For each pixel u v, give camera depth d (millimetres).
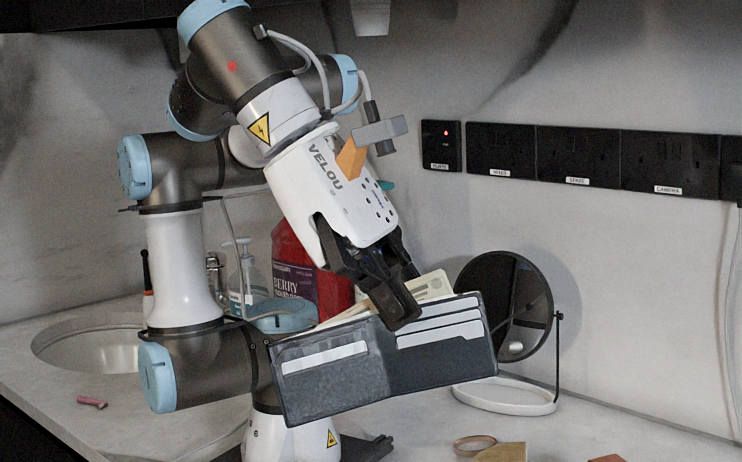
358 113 1614
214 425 1302
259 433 1076
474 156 1410
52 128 1853
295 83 731
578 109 1258
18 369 1567
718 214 1127
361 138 705
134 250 2022
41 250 1871
